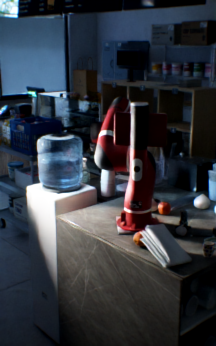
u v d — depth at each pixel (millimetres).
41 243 2676
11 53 7077
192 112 3100
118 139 2180
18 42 7116
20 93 7327
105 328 2216
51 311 2737
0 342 2805
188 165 2758
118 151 2213
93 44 7978
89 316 2308
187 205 2549
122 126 2156
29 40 7233
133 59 3566
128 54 3598
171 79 6869
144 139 2108
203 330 2246
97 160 2245
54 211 2500
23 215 4268
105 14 7719
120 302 2082
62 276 2441
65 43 7654
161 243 1913
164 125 2112
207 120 3218
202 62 6045
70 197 2542
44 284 2742
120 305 2086
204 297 2031
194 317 2002
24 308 3163
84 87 4217
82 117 8162
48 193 2565
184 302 1984
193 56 6480
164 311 1861
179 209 2488
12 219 4358
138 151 2116
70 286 2397
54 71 7663
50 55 7545
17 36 7083
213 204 2566
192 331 2125
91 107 5029
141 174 2140
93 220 2332
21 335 2872
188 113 6739
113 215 2400
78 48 7786
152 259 1911
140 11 7097
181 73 6262
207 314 2025
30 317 3059
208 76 5859
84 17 7733
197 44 5881
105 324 2210
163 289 1840
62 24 7572
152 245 1921
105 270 2126
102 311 2209
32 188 2662
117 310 2112
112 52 7084
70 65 7751
